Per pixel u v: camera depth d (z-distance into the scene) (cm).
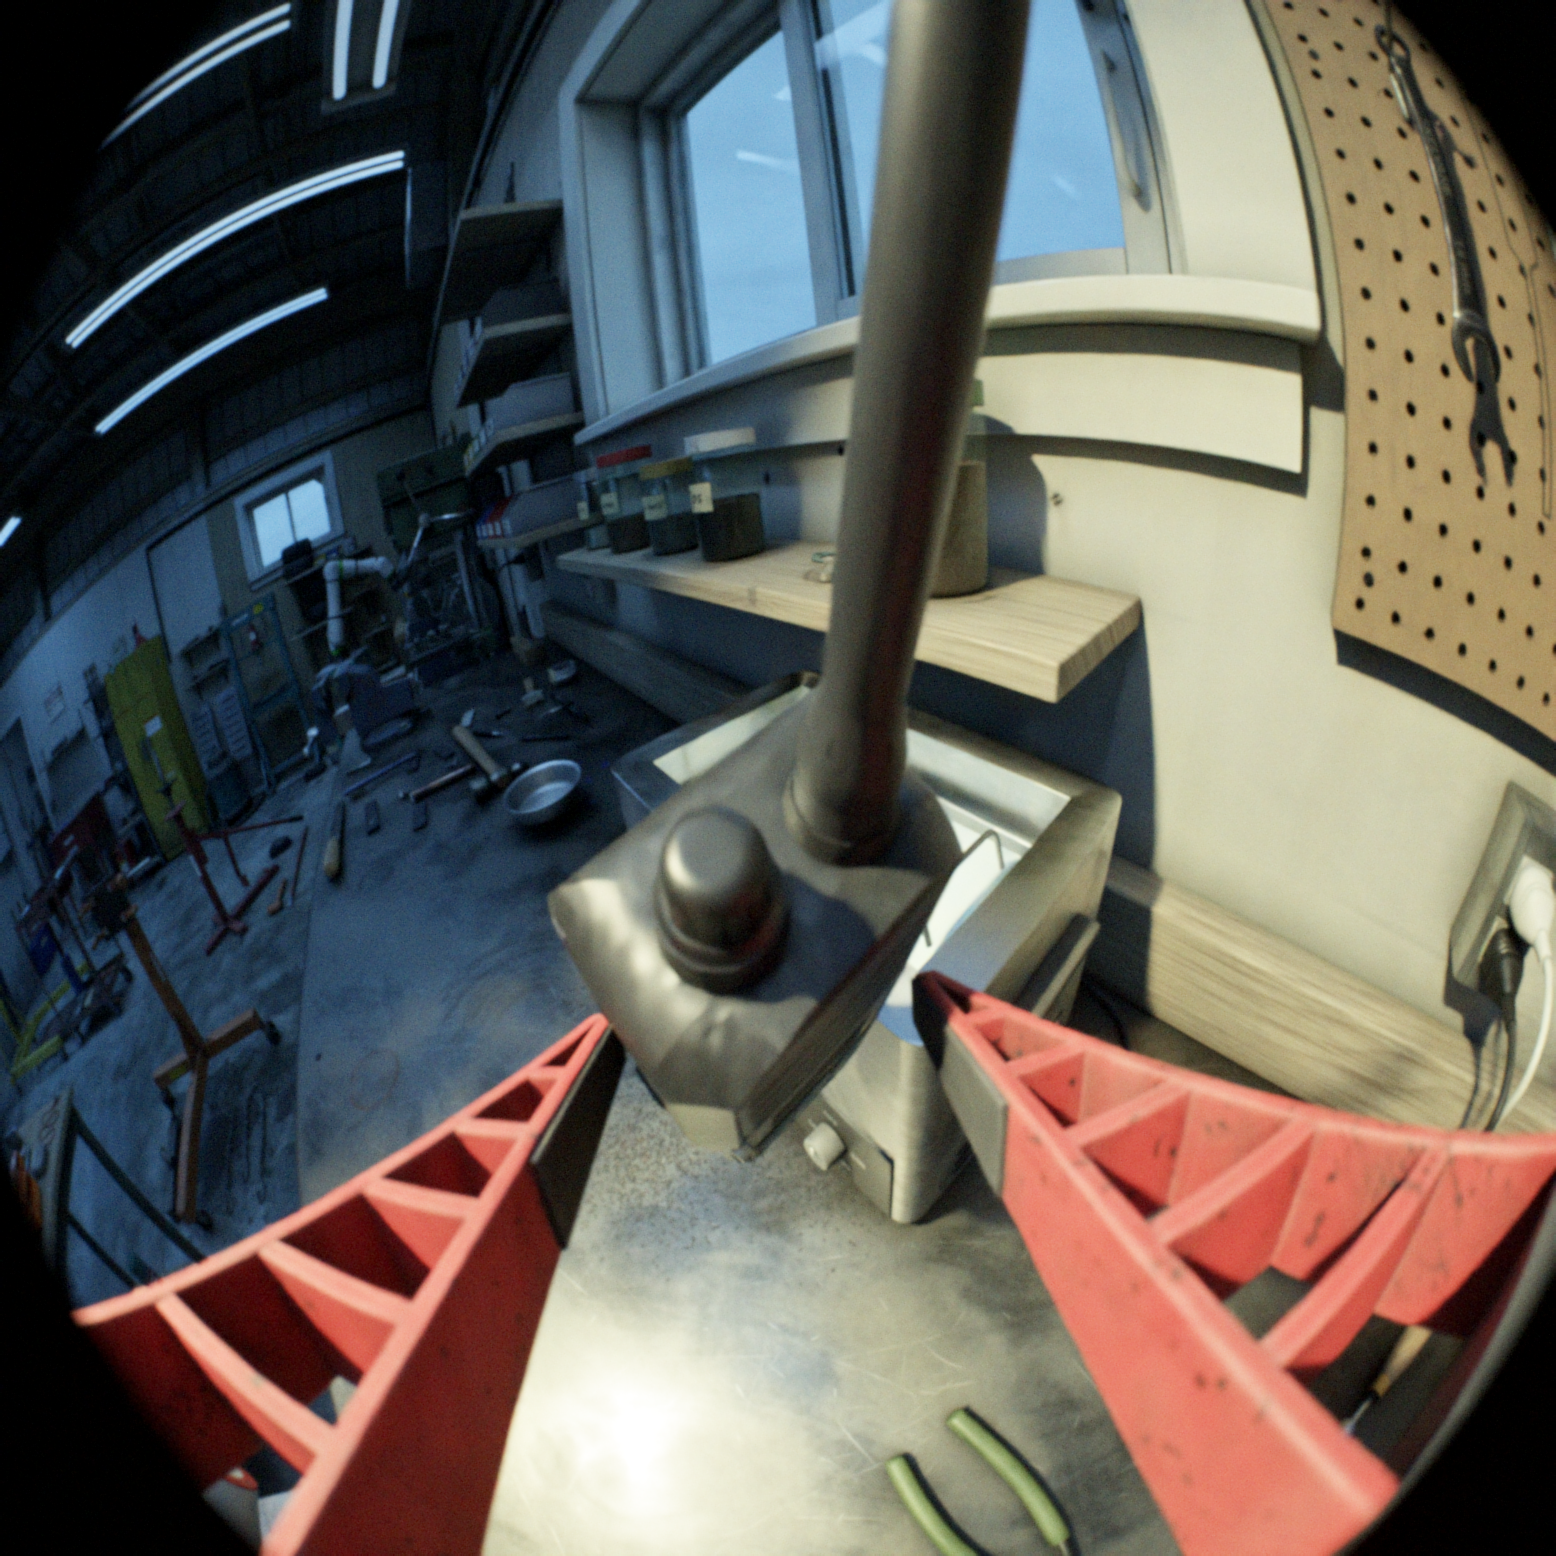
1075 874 24.7
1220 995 30.5
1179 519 27.9
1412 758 18.3
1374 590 17.1
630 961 6.8
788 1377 20.7
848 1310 23.9
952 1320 22.4
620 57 47.5
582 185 64.9
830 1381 20.4
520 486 147.7
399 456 368.9
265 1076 117.4
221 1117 95.8
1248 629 26.4
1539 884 7.4
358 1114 33.2
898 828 8.0
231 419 243.3
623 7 37.7
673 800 8.3
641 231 74.8
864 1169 26.7
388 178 212.6
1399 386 11.7
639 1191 31.0
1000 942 21.9
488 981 47.5
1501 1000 8.8
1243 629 26.7
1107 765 38.4
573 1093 6.6
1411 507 13.7
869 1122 24.1
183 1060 94.4
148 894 207.2
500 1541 8.9
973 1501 12.9
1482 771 13.5
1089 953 40.0
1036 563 37.7
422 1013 43.7
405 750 99.4
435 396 301.0
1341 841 23.7
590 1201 30.2
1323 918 25.6
